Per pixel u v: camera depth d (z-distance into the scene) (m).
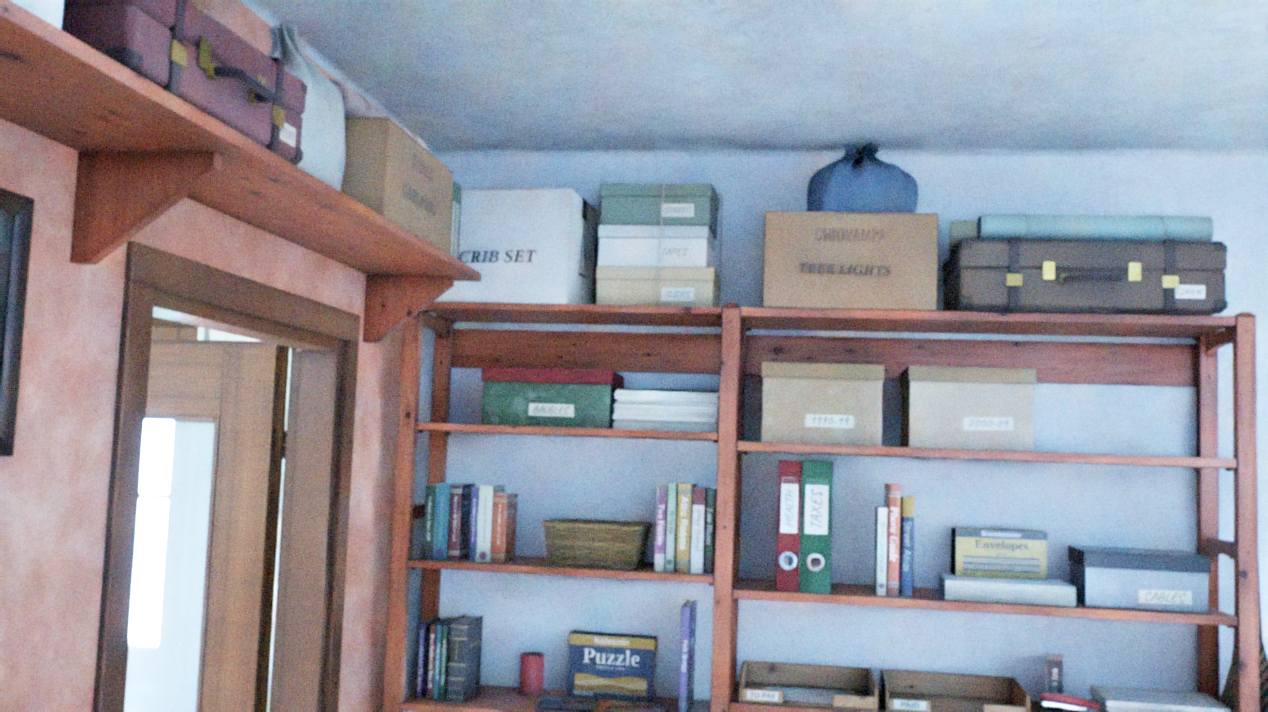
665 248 3.094
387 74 2.766
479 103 2.969
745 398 3.265
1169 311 2.772
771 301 2.952
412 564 3.041
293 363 2.836
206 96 1.655
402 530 3.051
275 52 2.174
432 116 3.101
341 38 2.533
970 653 3.117
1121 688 2.975
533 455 3.339
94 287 1.853
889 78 2.661
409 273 2.927
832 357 3.226
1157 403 3.104
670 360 3.291
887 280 2.924
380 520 3.116
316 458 2.794
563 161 3.404
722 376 2.964
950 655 3.124
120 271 1.921
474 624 3.127
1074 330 3.014
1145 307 2.786
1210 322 2.806
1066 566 3.101
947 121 2.974
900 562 2.918
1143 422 3.105
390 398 3.169
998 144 3.167
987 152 3.224
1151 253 2.788
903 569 2.911
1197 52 2.427
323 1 2.326
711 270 3.063
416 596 3.352
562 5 2.301
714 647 2.907
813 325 3.117
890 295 2.919
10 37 1.294
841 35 2.406
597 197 3.379
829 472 2.912
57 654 1.783
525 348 3.356
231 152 1.771
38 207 1.715
